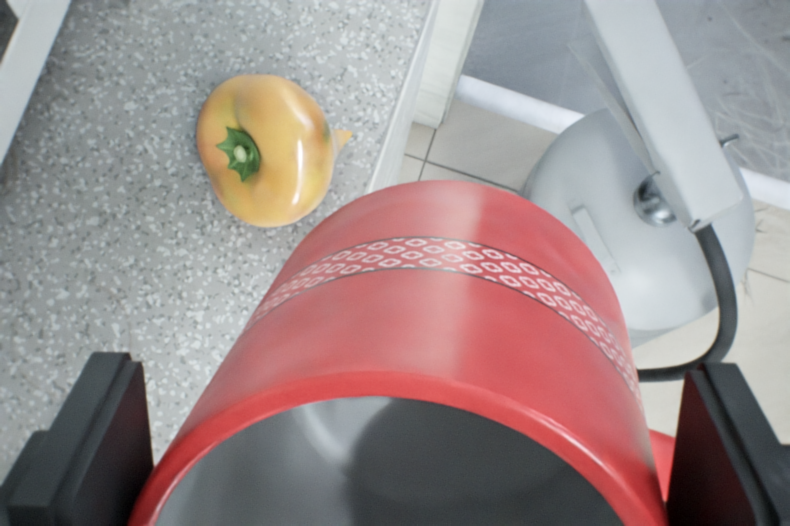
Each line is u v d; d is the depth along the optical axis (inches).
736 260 35.15
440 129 60.67
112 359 6.14
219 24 22.96
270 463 8.55
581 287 7.46
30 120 22.24
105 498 5.58
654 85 30.33
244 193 20.76
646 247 34.41
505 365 5.55
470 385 5.24
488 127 60.89
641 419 6.63
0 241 21.68
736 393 5.87
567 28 62.46
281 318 6.47
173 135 22.38
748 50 62.95
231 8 23.05
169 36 22.83
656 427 57.98
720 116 61.96
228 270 21.87
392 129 25.85
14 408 21.02
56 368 21.23
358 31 23.14
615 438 5.65
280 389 5.36
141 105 22.47
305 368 5.44
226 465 7.62
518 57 61.88
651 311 34.65
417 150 60.31
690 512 6.11
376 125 22.72
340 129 22.23
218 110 20.44
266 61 22.85
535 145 60.85
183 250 21.89
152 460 6.60
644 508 5.36
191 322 21.60
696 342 59.10
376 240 7.28
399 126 29.12
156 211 22.02
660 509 5.71
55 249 21.72
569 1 62.83
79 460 5.32
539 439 5.28
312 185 20.12
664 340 59.01
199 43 22.84
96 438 5.50
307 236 8.68
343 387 5.31
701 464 5.90
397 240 7.19
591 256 8.48
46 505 4.91
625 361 7.19
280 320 6.44
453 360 5.43
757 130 61.94
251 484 8.08
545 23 62.44
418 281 6.42
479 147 60.60
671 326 35.10
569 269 7.60
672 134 30.34
